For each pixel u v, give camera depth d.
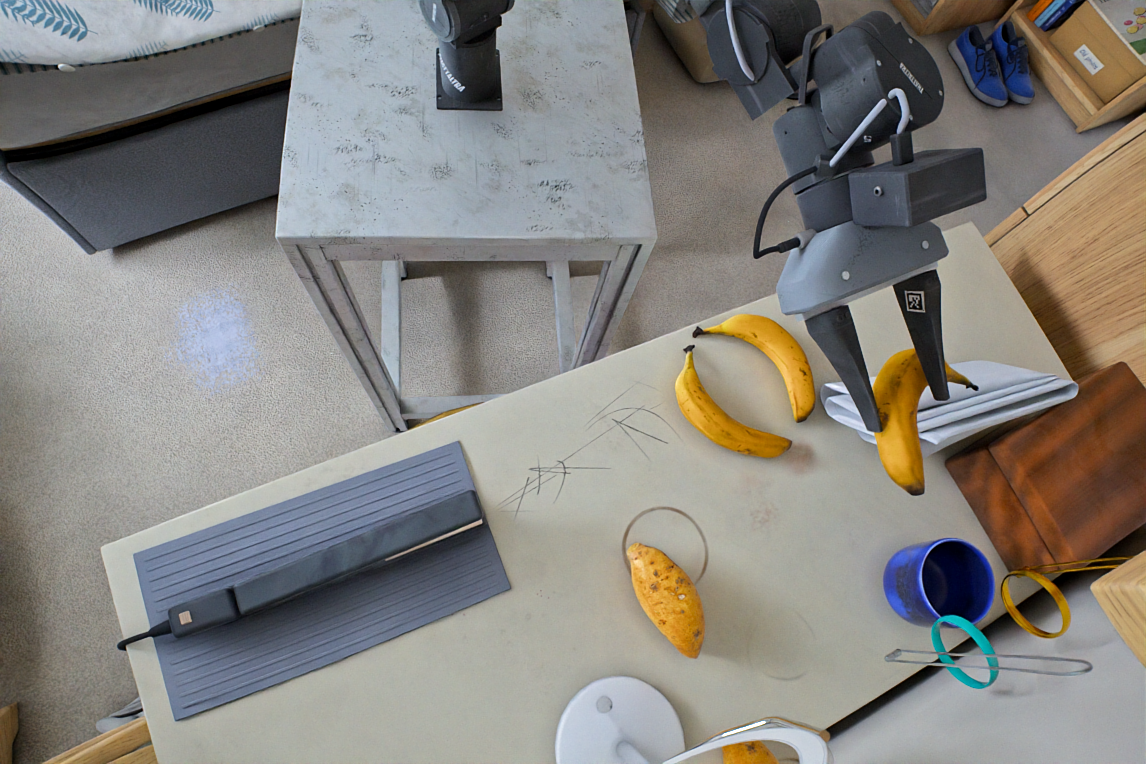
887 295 0.783
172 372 1.393
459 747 0.567
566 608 0.616
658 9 1.838
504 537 0.630
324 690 0.567
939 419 0.620
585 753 0.564
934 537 0.689
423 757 0.560
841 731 0.626
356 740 0.557
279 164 1.433
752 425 0.704
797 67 0.396
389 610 0.593
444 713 0.574
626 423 0.685
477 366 1.490
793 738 0.395
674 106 1.820
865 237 0.421
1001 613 0.671
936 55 2.058
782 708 0.613
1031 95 1.993
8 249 1.431
